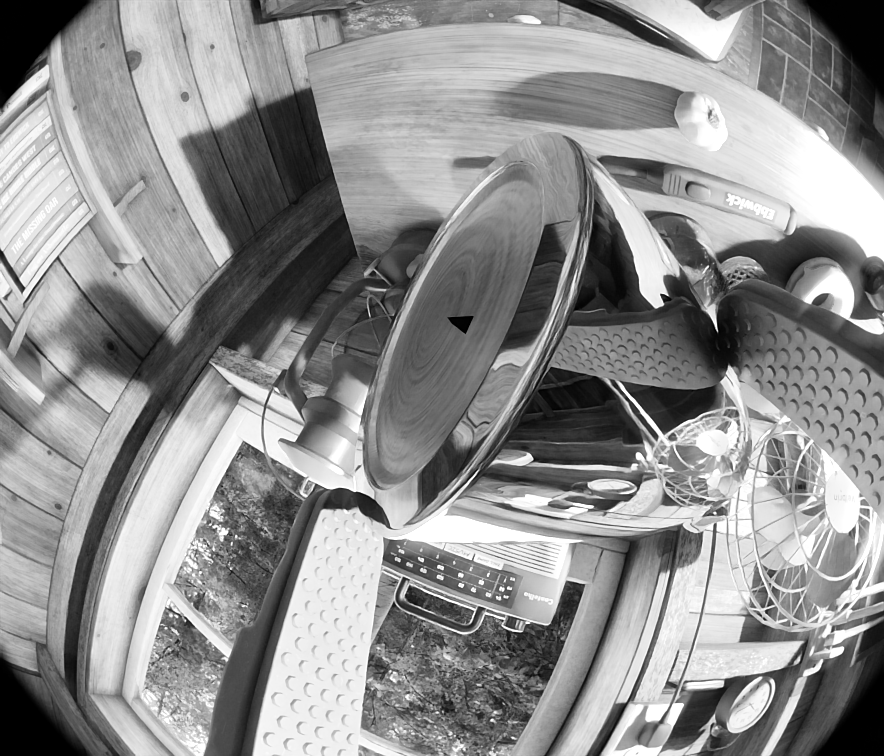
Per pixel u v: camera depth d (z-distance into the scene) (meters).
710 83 0.112
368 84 0.222
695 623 0.347
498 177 0.072
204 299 0.709
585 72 0.159
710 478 0.065
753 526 0.164
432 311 0.084
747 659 0.191
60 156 0.134
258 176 0.720
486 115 0.224
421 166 0.291
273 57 0.517
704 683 0.211
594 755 0.176
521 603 0.315
